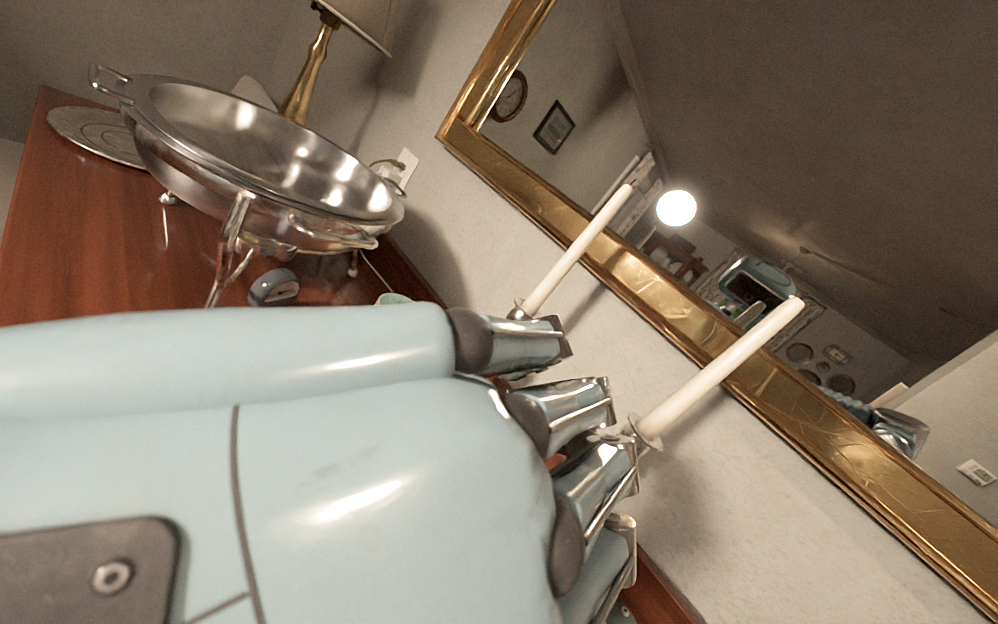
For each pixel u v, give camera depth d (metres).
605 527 0.100
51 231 0.337
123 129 0.548
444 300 0.649
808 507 0.334
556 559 0.055
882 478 0.285
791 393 0.326
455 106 0.606
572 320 0.497
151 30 0.978
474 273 0.608
